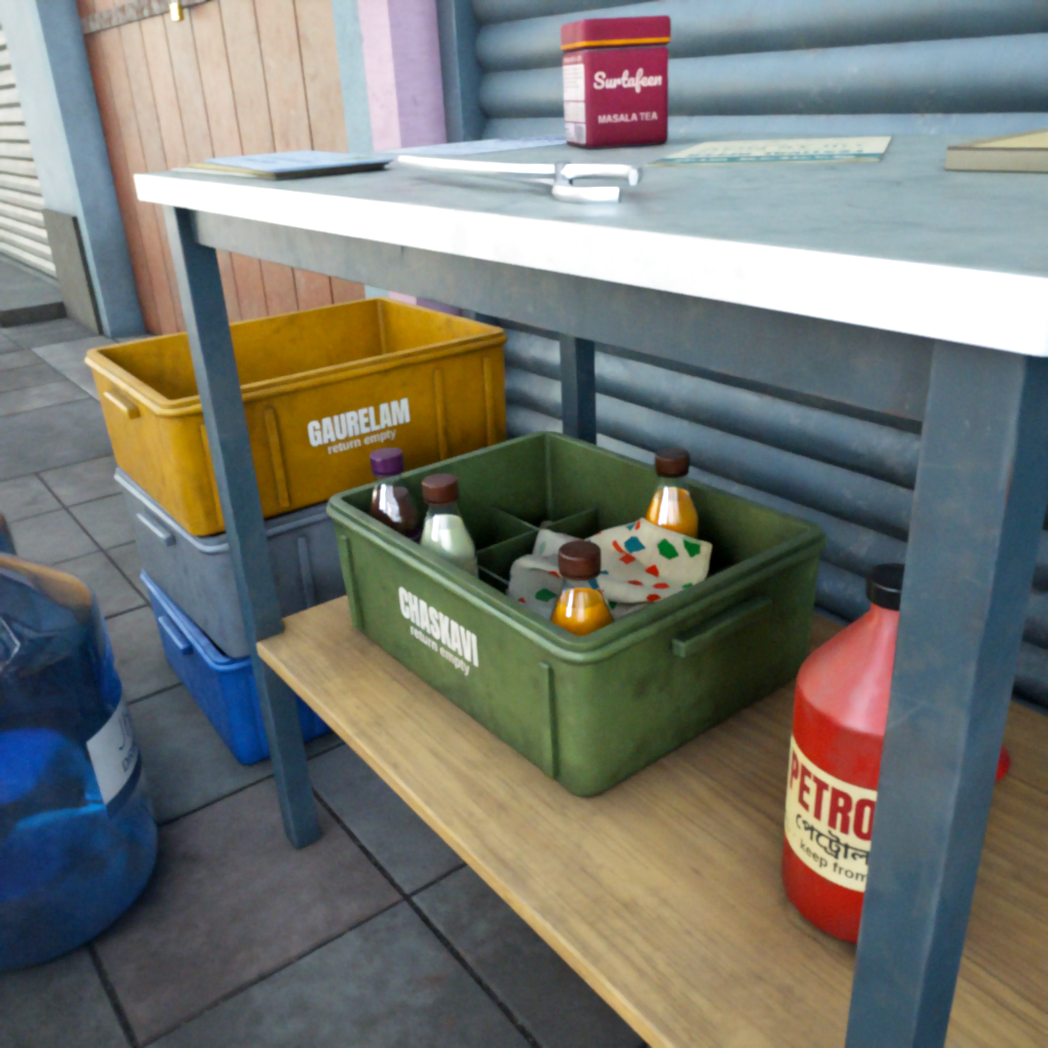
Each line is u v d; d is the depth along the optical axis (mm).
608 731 763
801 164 604
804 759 617
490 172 551
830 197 446
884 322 307
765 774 799
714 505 963
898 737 371
